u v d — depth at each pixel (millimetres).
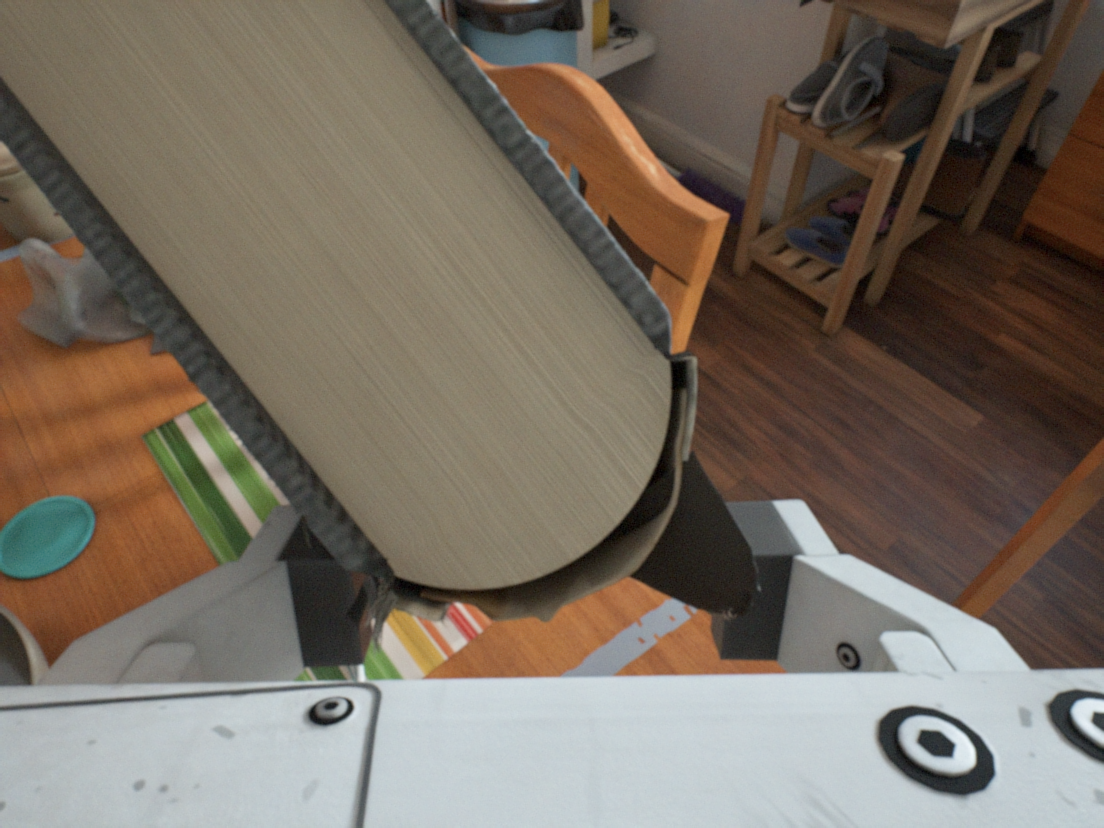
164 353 814
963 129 1994
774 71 1875
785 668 103
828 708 61
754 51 1891
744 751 57
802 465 1598
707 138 2176
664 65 2161
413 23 80
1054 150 2224
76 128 85
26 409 768
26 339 833
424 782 54
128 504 691
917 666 77
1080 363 1765
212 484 703
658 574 94
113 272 82
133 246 85
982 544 1470
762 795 53
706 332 1857
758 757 56
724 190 2136
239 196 85
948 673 66
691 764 56
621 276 81
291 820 51
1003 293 1922
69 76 85
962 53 1416
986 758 56
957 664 77
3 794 53
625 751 57
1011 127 1833
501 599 91
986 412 1678
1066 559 1446
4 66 85
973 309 1888
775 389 1735
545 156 81
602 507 86
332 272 85
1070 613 1377
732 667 583
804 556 98
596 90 626
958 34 1304
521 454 86
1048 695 63
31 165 82
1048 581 1418
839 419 1675
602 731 59
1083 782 55
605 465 85
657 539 86
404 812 52
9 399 777
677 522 88
